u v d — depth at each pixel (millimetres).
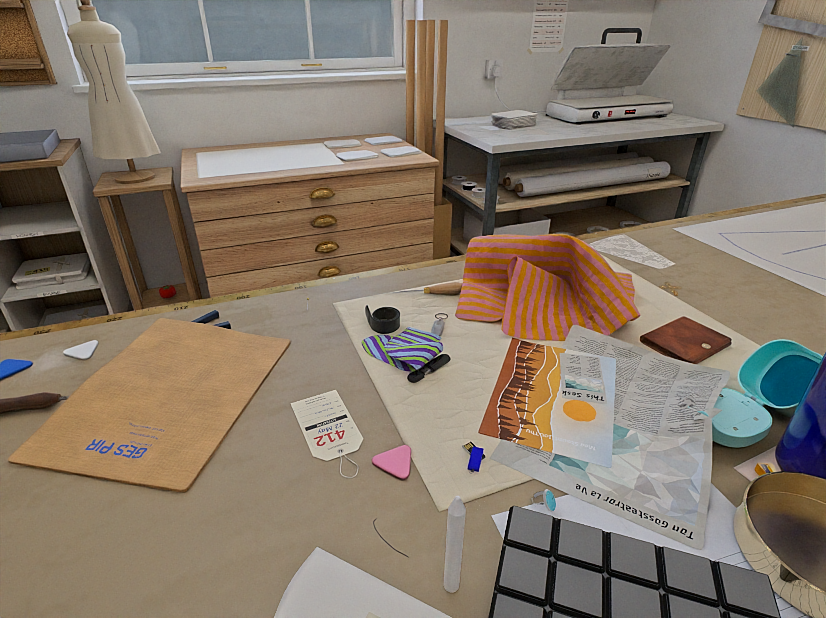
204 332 743
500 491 511
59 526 476
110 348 729
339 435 577
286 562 445
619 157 2818
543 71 2723
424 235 2219
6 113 1968
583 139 2239
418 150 2173
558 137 2221
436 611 407
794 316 808
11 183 2068
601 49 2436
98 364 696
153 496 505
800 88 2165
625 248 1041
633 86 2983
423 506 495
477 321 792
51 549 455
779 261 986
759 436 545
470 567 441
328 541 462
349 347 732
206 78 2213
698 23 2561
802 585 396
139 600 416
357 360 704
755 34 2313
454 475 527
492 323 787
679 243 1066
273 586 426
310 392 645
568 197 2448
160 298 2319
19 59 1859
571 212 3163
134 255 2292
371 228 2107
